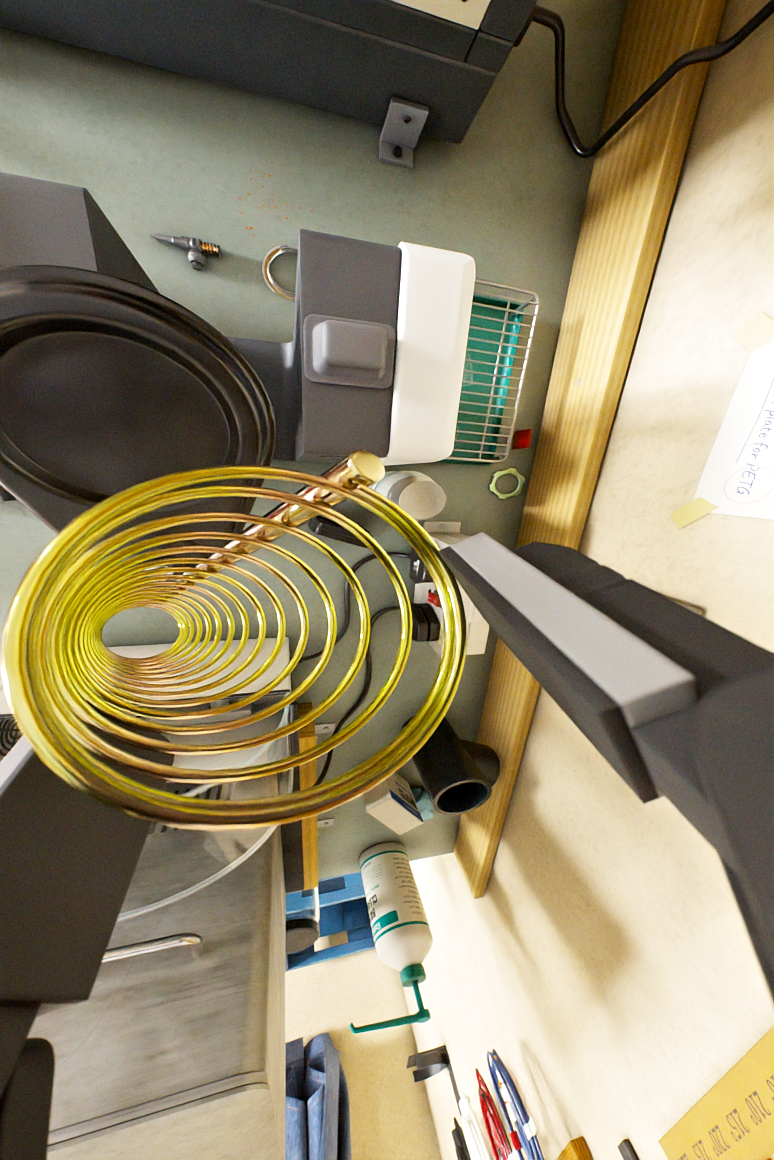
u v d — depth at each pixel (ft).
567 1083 1.565
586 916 1.421
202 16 0.770
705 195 0.929
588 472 1.256
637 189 1.024
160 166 0.964
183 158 0.967
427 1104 3.422
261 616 0.363
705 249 0.934
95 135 0.920
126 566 0.232
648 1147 1.199
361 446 0.680
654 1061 1.165
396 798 1.771
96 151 0.930
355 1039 3.799
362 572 1.533
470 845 2.202
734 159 0.868
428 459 0.716
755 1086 0.875
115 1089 0.669
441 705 0.178
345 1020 3.928
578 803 1.437
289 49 0.824
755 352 0.839
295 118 0.983
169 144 0.952
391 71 0.860
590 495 1.292
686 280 0.980
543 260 1.236
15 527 1.205
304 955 4.228
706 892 0.994
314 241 0.553
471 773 1.535
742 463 0.868
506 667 1.752
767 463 0.822
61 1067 0.691
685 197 0.974
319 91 0.912
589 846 1.391
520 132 1.095
